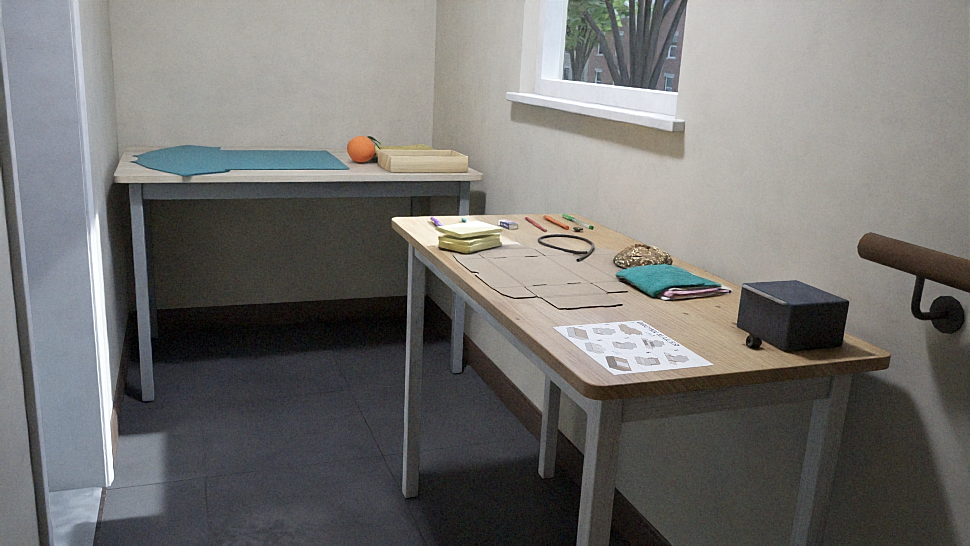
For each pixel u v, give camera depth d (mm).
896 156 1245
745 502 1624
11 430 1069
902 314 1248
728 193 1633
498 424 2667
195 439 2466
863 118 1302
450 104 3277
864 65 1296
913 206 1220
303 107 3318
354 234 3529
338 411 2703
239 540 1979
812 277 1424
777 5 1477
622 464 2085
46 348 2040
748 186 1574
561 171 2346
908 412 1245
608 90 2171
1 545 986
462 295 1679
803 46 1420
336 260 3531
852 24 1315
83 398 2102
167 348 3173
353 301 3598
